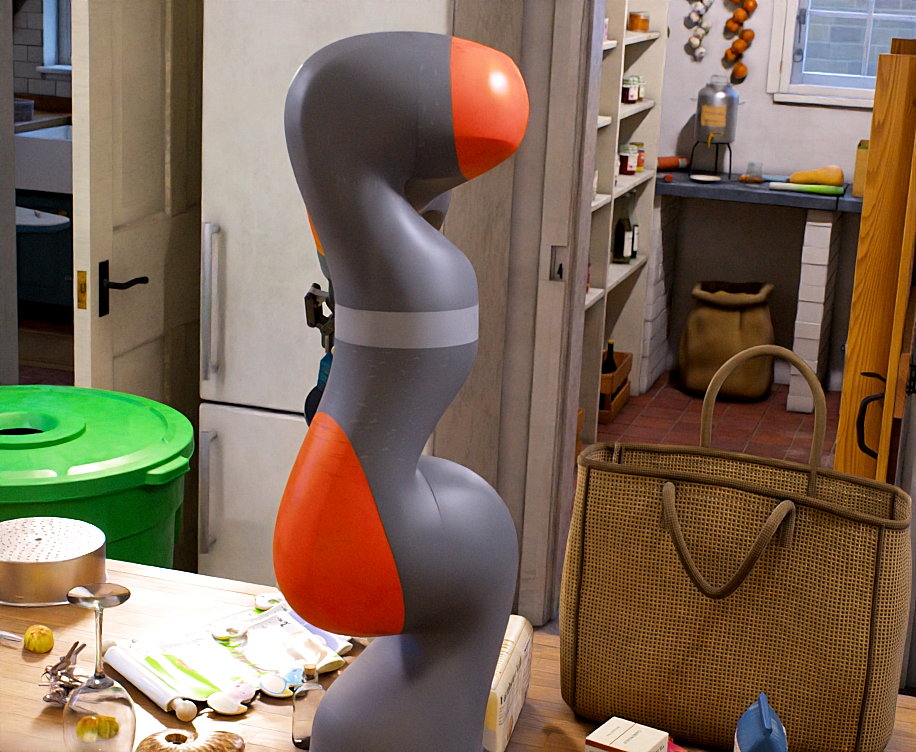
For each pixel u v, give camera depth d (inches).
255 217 159.61
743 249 293.33
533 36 174.07
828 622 78.71
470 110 60.58
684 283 297.88
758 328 280.49
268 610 94.88
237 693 85.04
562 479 186.00
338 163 60.59
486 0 159.88
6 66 201.80
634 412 274.35
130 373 165.88
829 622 78.69
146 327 167.48
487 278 171.68
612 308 281.56
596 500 81.60
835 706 79.56
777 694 80.48
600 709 83.97
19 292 312.52
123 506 127.73
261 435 164.67
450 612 64.16
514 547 65.72
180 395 176.53
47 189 304.28
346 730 65.27
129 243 162.07
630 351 282.28
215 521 168.44
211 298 162.96
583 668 84.04
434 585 62.94
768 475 85.92
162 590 98.87
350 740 65.08
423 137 60.52
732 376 280.78
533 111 175.85
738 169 290.48
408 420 62.06
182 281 173.72
